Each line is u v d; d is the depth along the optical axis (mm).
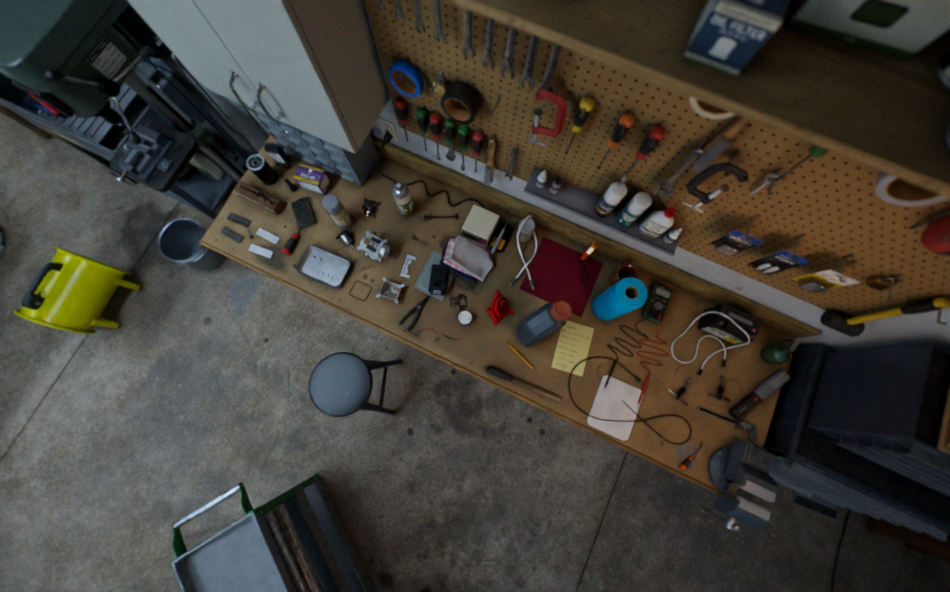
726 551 2253
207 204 2500
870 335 1393
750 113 550
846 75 555
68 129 1998
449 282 1659
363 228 1713
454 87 1095
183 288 2576
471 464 2349
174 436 2377
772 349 1541
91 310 2293
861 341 1454
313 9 881
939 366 1198
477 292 1653
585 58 868
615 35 568
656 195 1118
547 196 1314
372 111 1302
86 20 1202
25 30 1131
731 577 2225
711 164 981
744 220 1111
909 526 1525
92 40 1238
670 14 577
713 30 514
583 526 2279
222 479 2326
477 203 1740
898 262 1001
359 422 2399
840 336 1487
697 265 1479
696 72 555
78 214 2685
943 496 1442
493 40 933
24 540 2253
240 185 1700
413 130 1458
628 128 951
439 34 931
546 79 919
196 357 2480
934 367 1197
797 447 1480
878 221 915
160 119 1938
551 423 2401
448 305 1640
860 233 971
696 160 963
